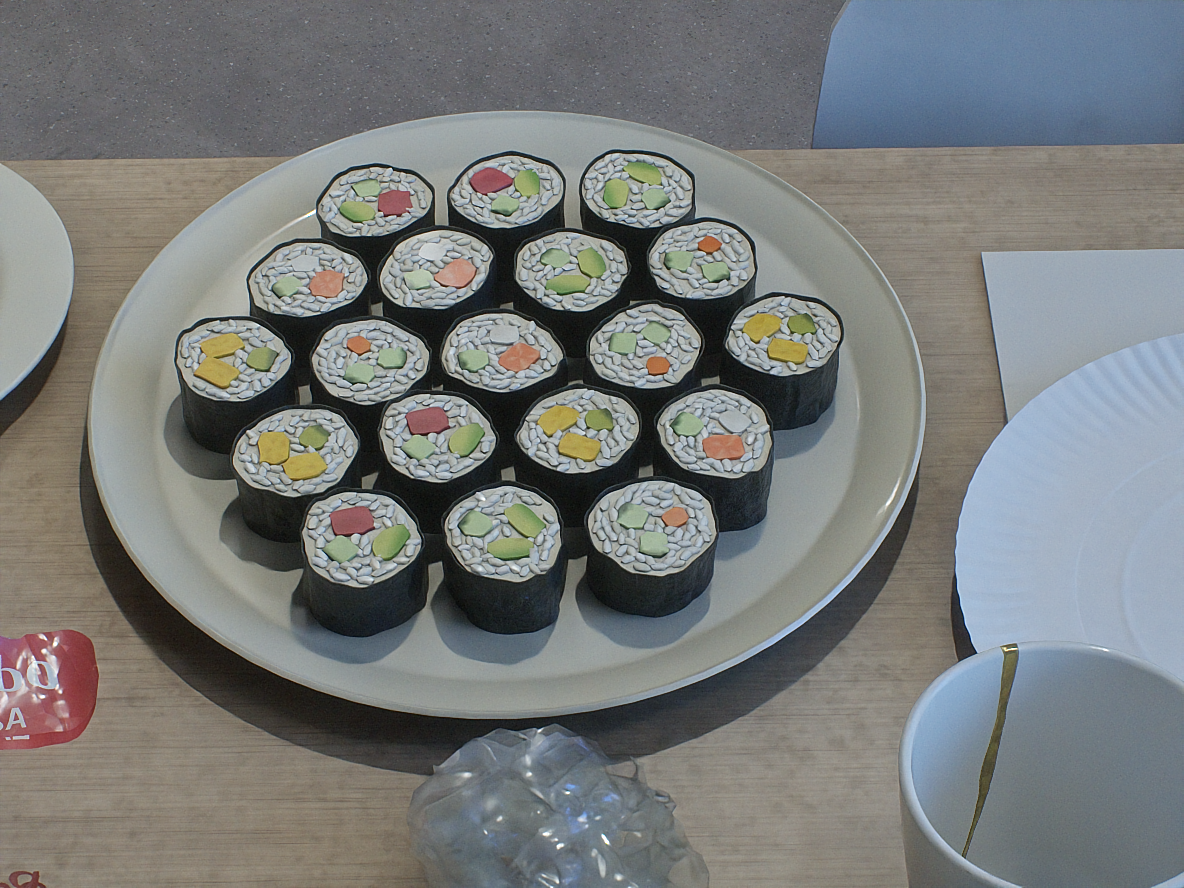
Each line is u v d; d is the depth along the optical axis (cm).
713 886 80.5
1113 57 107.1
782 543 88.4
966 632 87.0
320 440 88.5
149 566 86.8
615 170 96.8
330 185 97.2
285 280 93.6
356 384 90.2
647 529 85.8
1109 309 96.5
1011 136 108.5
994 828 79.1
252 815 82.4
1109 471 91.1
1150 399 93.1
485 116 101.6
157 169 102.5
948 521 90.2
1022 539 89.0
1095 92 107.9
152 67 225.2
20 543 89.9
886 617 87.4
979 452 92.3
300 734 84.4
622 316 92.1
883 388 92.5
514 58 225.6
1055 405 92.2
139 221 100.5
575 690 83.7
